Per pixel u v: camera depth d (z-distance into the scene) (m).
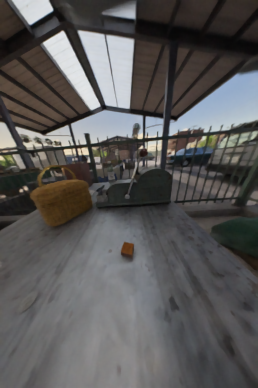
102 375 0.089
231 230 0.846
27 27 2.633
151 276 0.162
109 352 0.100
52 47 3.320
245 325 0.109
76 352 0.101
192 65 3.654
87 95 5.956
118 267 0.180
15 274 0.182
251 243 0.714
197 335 0.105
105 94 6.100
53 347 0.105
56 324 0.121
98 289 0.151
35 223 0.342
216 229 0.974
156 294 0.140
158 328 0.112
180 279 0.155
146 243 0.225
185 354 0.096
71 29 3.050
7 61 3.088
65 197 0.314
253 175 1.142
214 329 0.108
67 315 0.127
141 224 0.291
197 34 2.769
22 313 0.132
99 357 0.098
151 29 2.746
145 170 0.373
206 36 2.782
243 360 0.090
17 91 4.383
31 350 0.104
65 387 0.085
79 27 2.757
